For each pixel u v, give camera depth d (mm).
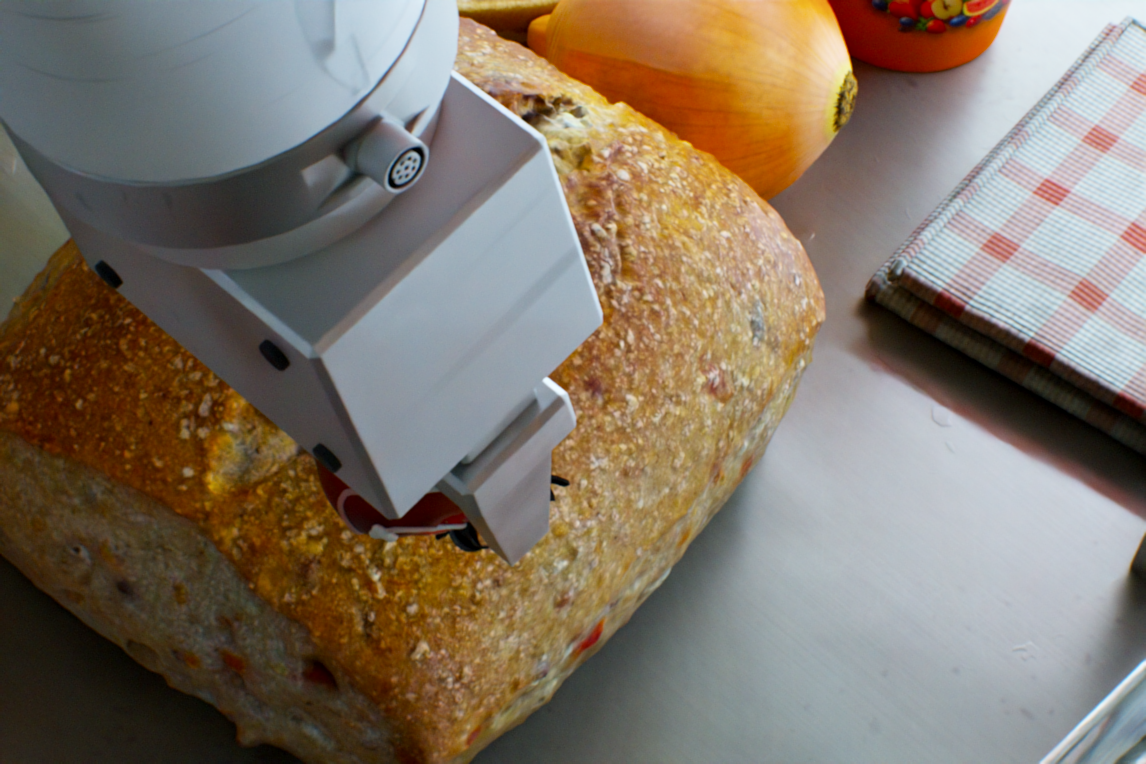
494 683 718
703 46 822
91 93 463
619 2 832
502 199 522
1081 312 850
